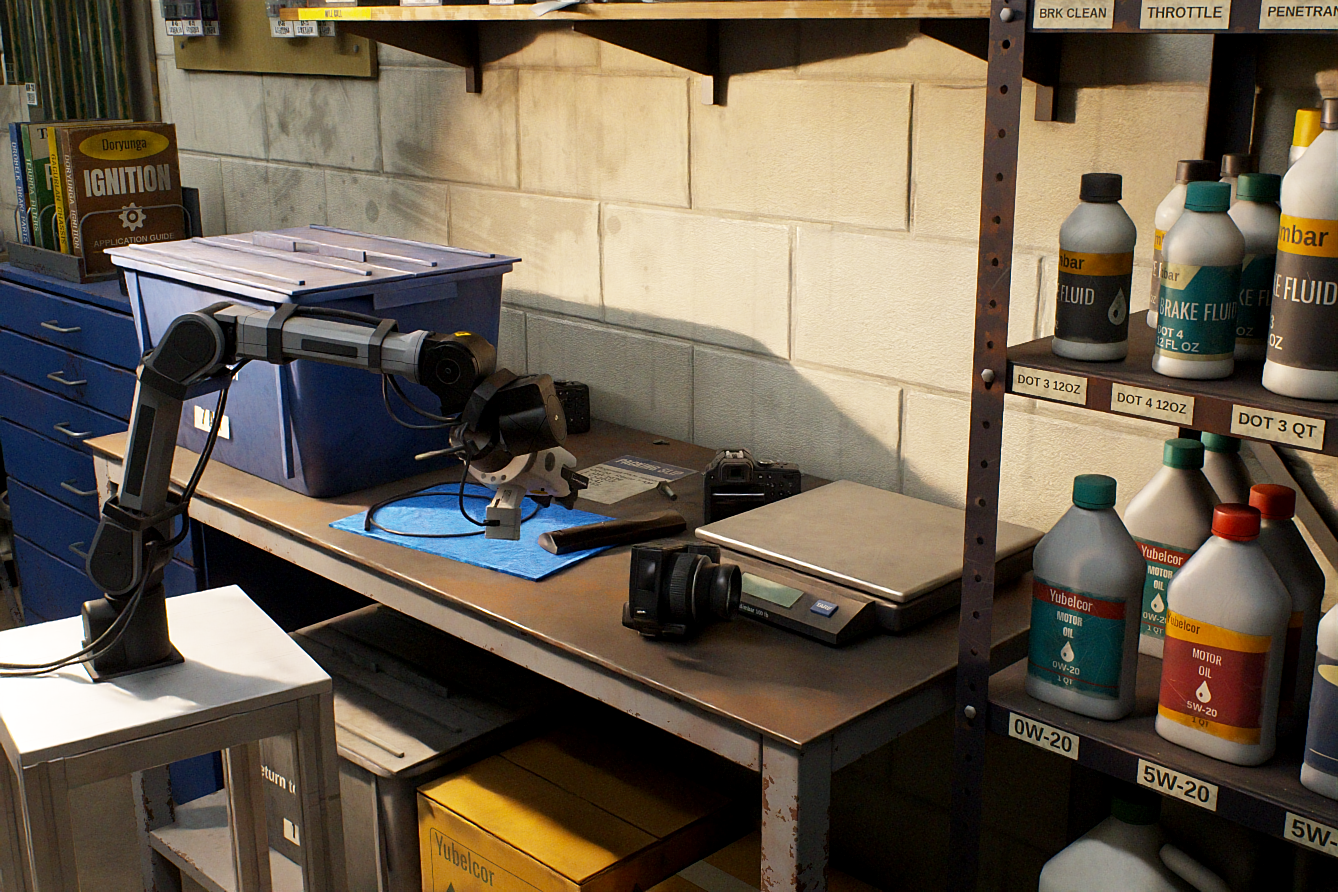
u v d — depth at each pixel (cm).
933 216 197.9
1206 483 152.5
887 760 223.0
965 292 196.7
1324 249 119.5
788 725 142.6
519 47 249.1
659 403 242.4
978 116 190.2
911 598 161.1
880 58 198.8
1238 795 130.5
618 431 244.1
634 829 203.9
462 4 219.7
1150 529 154.3
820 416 218.6
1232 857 156.2
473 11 208.8
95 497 290.5
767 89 213.6
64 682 166.7
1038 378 136.3
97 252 291.4
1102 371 133.6
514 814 207.9
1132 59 174.0
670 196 231.3
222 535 267.9
